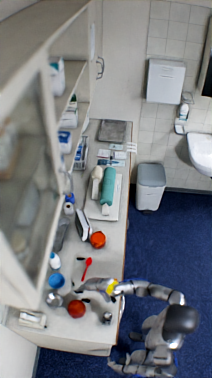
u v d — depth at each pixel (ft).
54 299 4.267
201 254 8.026
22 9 3.441
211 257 7.938
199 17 5.125
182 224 8.817
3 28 2.572
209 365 5.657
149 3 5.091
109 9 5.321
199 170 7.044
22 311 3.883
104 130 7.412
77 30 3.928
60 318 4.046
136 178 9.541
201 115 7.235
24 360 4.925
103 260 4.800
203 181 9.255
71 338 3.818
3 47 2.030
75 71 4.001
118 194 5.767
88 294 4.352
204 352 5.930
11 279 1.827
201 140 7.467
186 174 9.099
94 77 5.269
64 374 5.627
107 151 6.794
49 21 2.641
